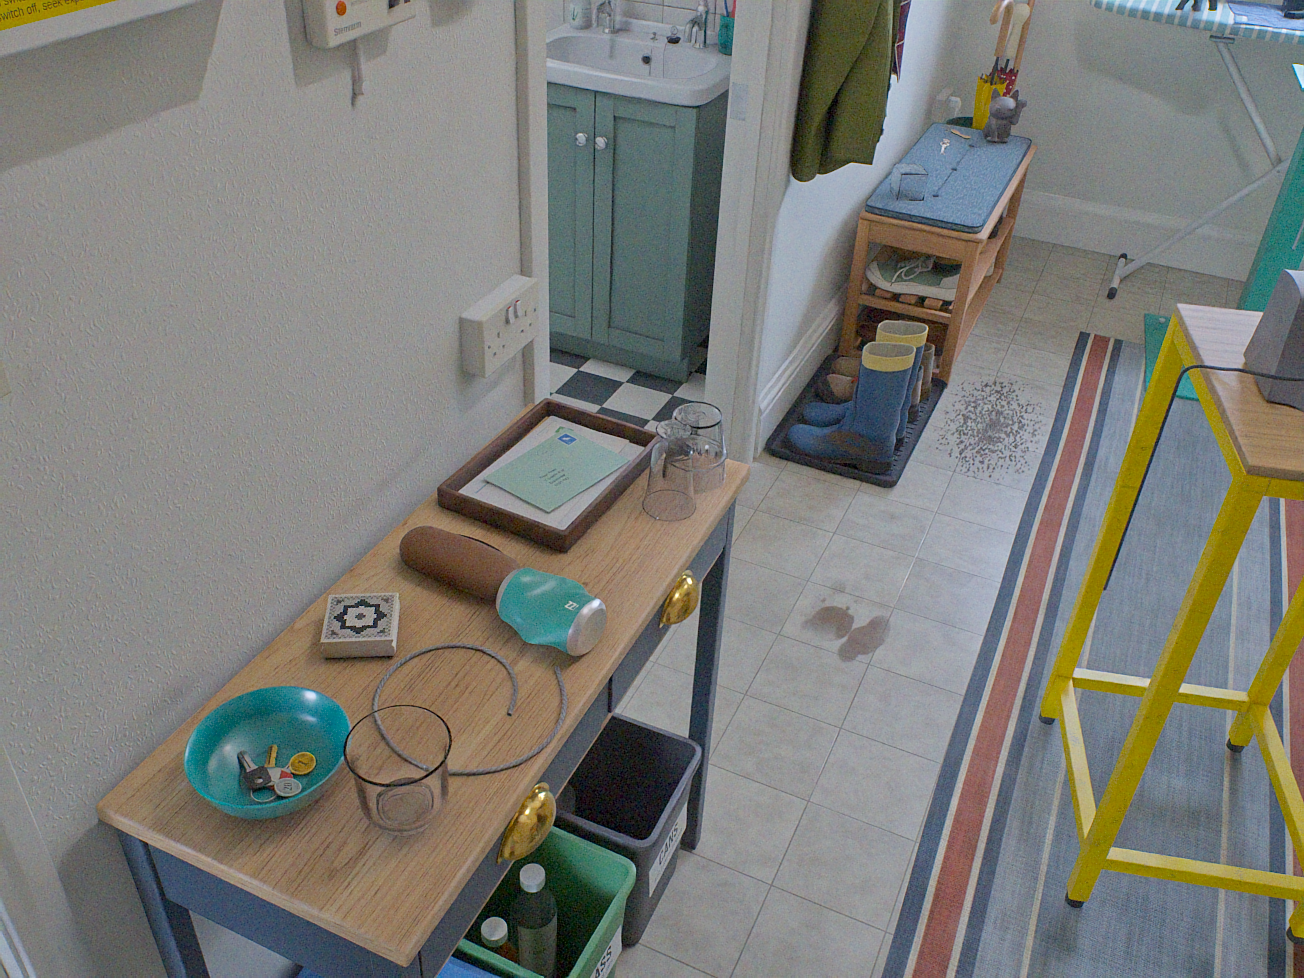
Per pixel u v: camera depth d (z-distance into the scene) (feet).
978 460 10.048
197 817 3.502
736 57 7.907
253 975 4.825
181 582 3.735
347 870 3.371
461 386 5.051
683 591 4.727
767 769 7.139
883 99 8.125
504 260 5.090
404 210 4.294
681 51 10.112
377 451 4.581
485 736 3.809
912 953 6.135
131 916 3.976
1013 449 10.213
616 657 4.147
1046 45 12.967
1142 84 12.762
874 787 7.056
